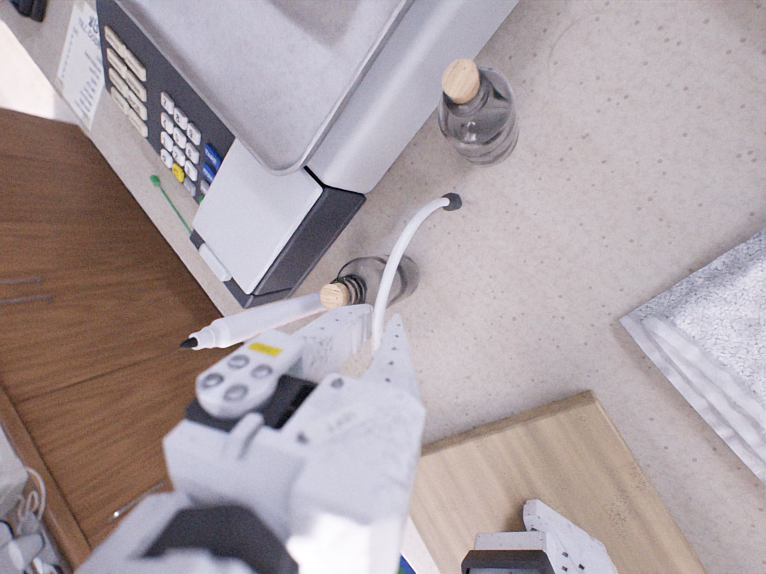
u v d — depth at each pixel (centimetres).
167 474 101.0
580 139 20.6
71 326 112.3
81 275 126.8
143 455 100.4
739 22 17.0
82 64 41.6
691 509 20.8
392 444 8.3
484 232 23.8
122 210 163.0
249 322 17.5
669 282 19.7
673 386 20.3
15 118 159.6
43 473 83.4
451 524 26.3
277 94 19.3
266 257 23.4
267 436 8.4
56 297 115.6
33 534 83.5
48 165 152.9
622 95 19.4
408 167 25.5
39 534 84.2
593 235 21.0
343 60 17.2
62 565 78.1
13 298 107.0
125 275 139.1
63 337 108.5
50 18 43.4
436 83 20.3
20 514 89.0
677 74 18.2
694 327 18.1
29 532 87.5
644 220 19.8
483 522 25.1
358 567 7.5
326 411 9.2
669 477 21.1
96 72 40.6
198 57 21.5
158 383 117.6
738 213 18.0
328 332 13.8
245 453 8.5
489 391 25.3
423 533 27.6
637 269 20.2
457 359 26.0
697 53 17.8
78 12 40.4
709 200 18.4
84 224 143.4
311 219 22.5
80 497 85.7
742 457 18.8
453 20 16.9
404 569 119.7
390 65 17.8
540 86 21.1
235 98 20.7
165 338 131.1
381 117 19.1
